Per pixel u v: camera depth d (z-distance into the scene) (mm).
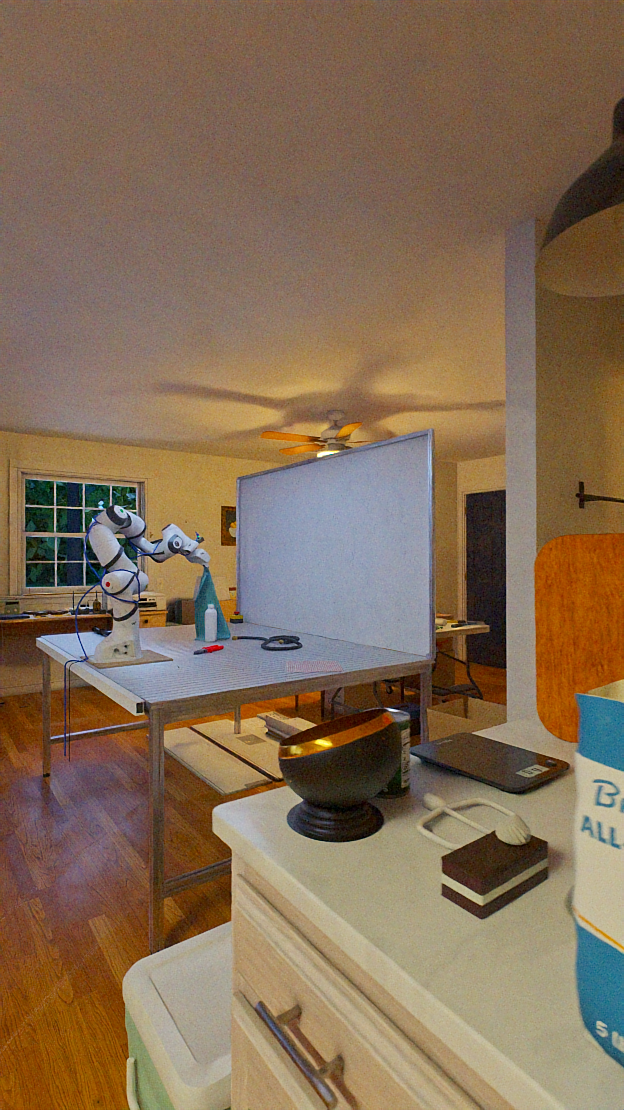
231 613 5531
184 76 1354
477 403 4223
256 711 4592
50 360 3290
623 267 862
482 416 4611
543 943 512
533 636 1915
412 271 2277
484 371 3499
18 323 2772
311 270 2267
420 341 3012
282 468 3497
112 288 2415
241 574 3988
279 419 4698
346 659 2475
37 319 2726
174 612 5892
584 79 1364
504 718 2363
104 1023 1512
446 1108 450
